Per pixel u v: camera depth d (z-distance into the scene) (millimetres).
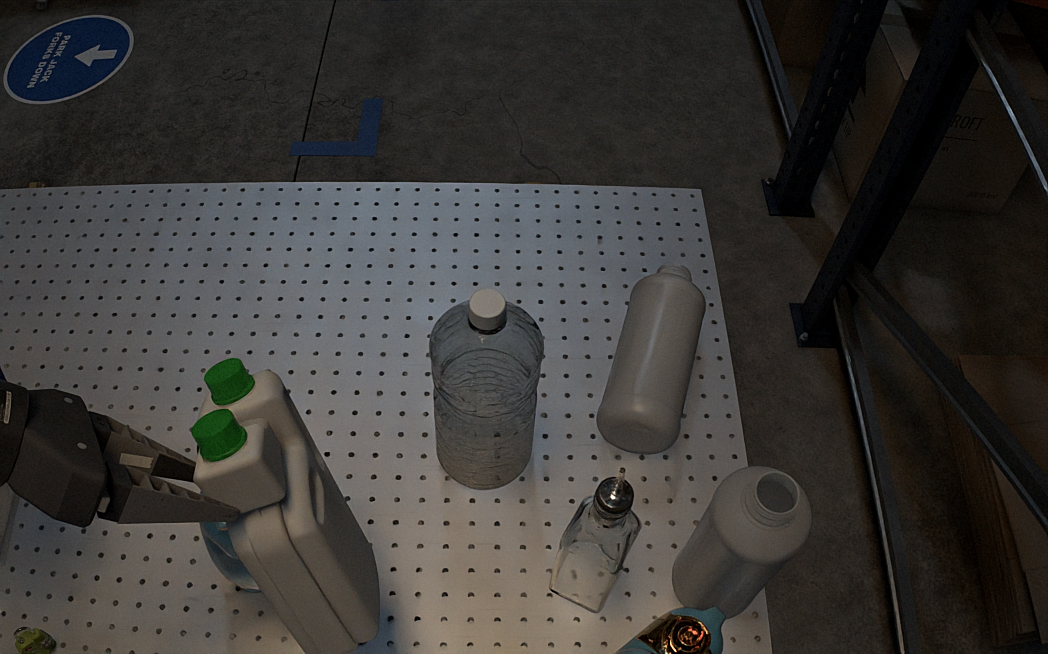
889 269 2067
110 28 2517
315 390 968
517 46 2478
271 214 1107
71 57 2440
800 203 2154
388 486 908
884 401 1859
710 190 2186
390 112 2307
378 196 1128
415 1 2591
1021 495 1094
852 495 1732
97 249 1073
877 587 1621
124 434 571
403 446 934
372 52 2447
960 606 1595
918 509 1715
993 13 1193
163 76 2384
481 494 906
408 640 819
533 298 1045
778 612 1595
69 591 825
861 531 1688
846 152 2189
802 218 2147
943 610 1592
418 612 835
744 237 2104
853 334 1758
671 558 872
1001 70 1141
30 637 754
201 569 848
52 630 801
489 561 866
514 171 2198
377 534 878
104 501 479
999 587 1542
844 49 1728
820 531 1688
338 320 1020
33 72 2405
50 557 844
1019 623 1460
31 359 976
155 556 853
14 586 823
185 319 1014
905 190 1553
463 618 833
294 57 2431
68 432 493
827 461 1775
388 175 2179
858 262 1751
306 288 1044
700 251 1094
